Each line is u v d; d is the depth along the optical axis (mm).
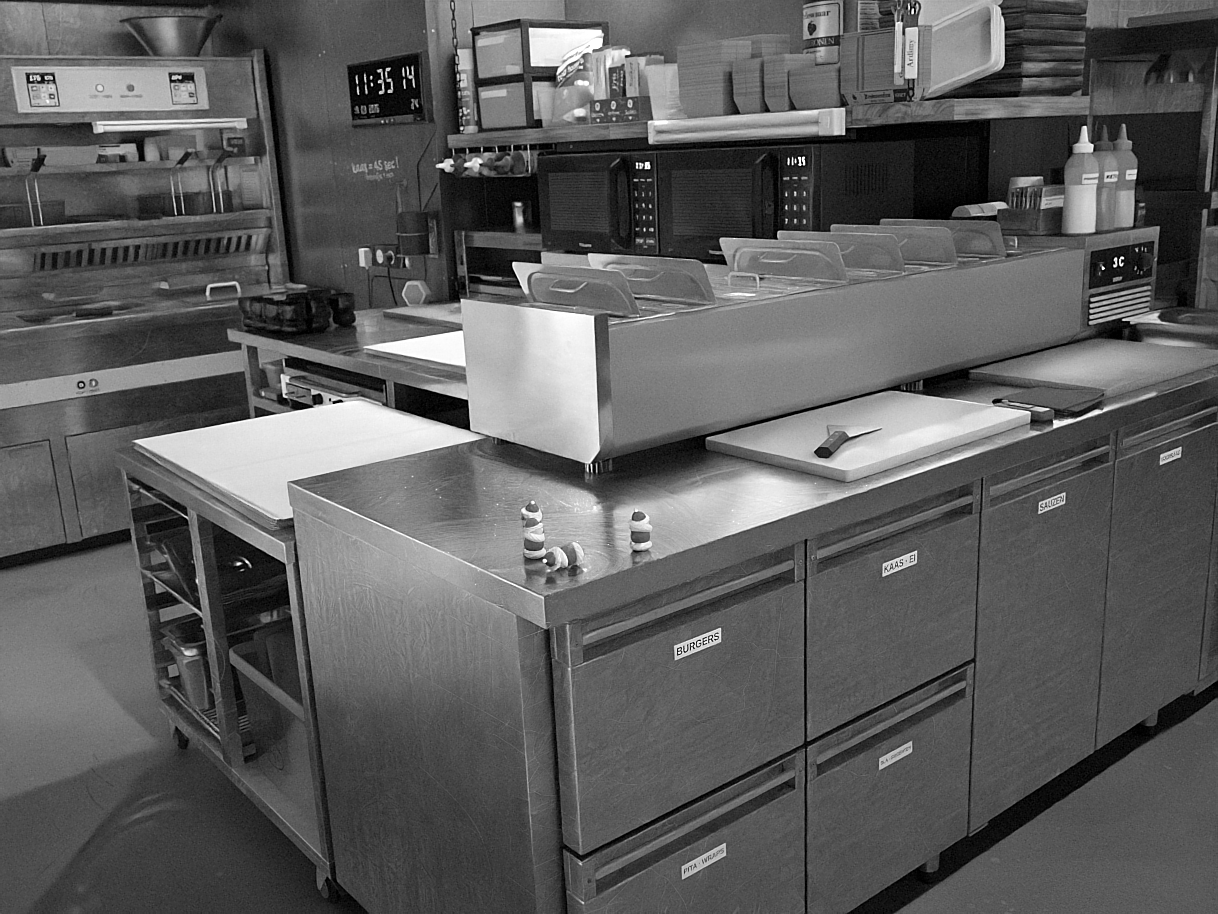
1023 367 2564
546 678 1555
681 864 1711
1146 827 2451
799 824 1874
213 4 5379
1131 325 2853
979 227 2584
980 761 2192
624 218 3319
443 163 4072
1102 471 2290
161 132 5292
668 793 1667
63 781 2847
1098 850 2381
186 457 2595
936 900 2251
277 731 2370
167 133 5309
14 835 2624
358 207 4671
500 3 4189
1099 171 2757
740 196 2951
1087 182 2707
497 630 1549
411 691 1793
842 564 1829
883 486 1827
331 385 3509
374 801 1993
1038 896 2248
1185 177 3803
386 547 1755
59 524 4437
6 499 4305
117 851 2544
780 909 1881
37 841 2596
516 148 4337
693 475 1929
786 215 2844
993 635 2143
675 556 1567
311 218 5022
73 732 3093
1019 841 2424
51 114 4578
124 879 2442
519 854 1624
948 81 2689
